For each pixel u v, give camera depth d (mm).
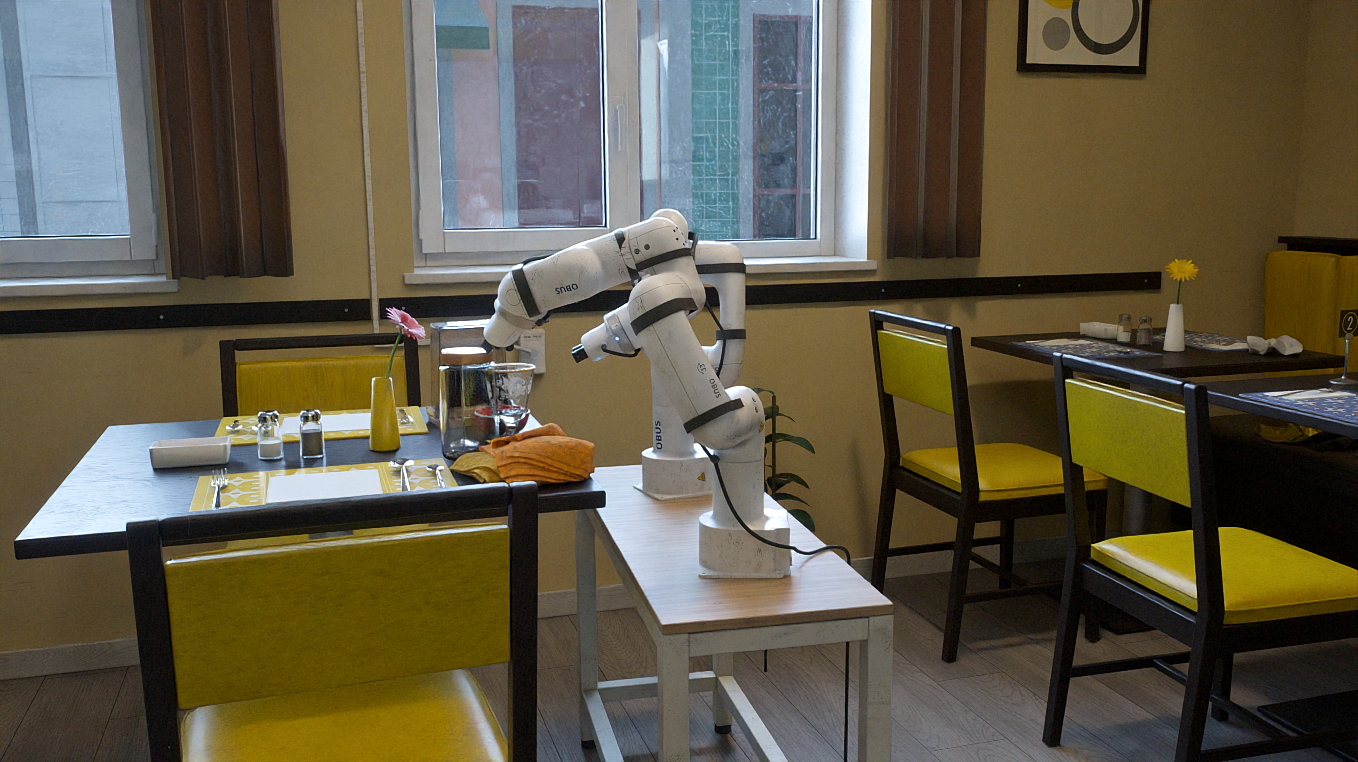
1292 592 2210
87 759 2568
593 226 3507
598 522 2205
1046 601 3489
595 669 2570
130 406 2986
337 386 2795
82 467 1986
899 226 3442
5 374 2890
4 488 2929
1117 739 2626
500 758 1594
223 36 2818
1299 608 2197
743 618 1657
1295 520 3444
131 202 3097
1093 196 3723
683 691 1655
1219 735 2641
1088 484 3104
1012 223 3652
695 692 2634
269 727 1673
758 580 1809
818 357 3528
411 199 3327
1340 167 3777
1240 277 3939
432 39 3256
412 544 1375
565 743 2626
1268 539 2512
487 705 1786
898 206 3432
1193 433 2076
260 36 2842
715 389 1716
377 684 1811
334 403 2792
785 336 3486
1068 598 2543
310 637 1366
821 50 3622
